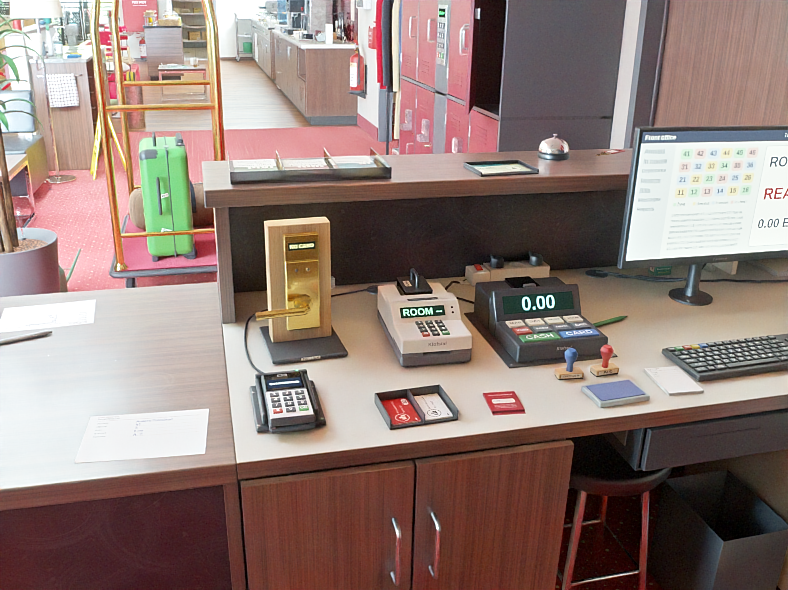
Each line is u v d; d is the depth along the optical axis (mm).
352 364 1581
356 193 1697
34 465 1222
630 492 1643
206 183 1669
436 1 4038
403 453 1316
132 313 1801
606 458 1685
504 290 1701
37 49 5536
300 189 1663
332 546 1330
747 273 2149
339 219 1932
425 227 1998
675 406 1443
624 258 1771
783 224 1846
